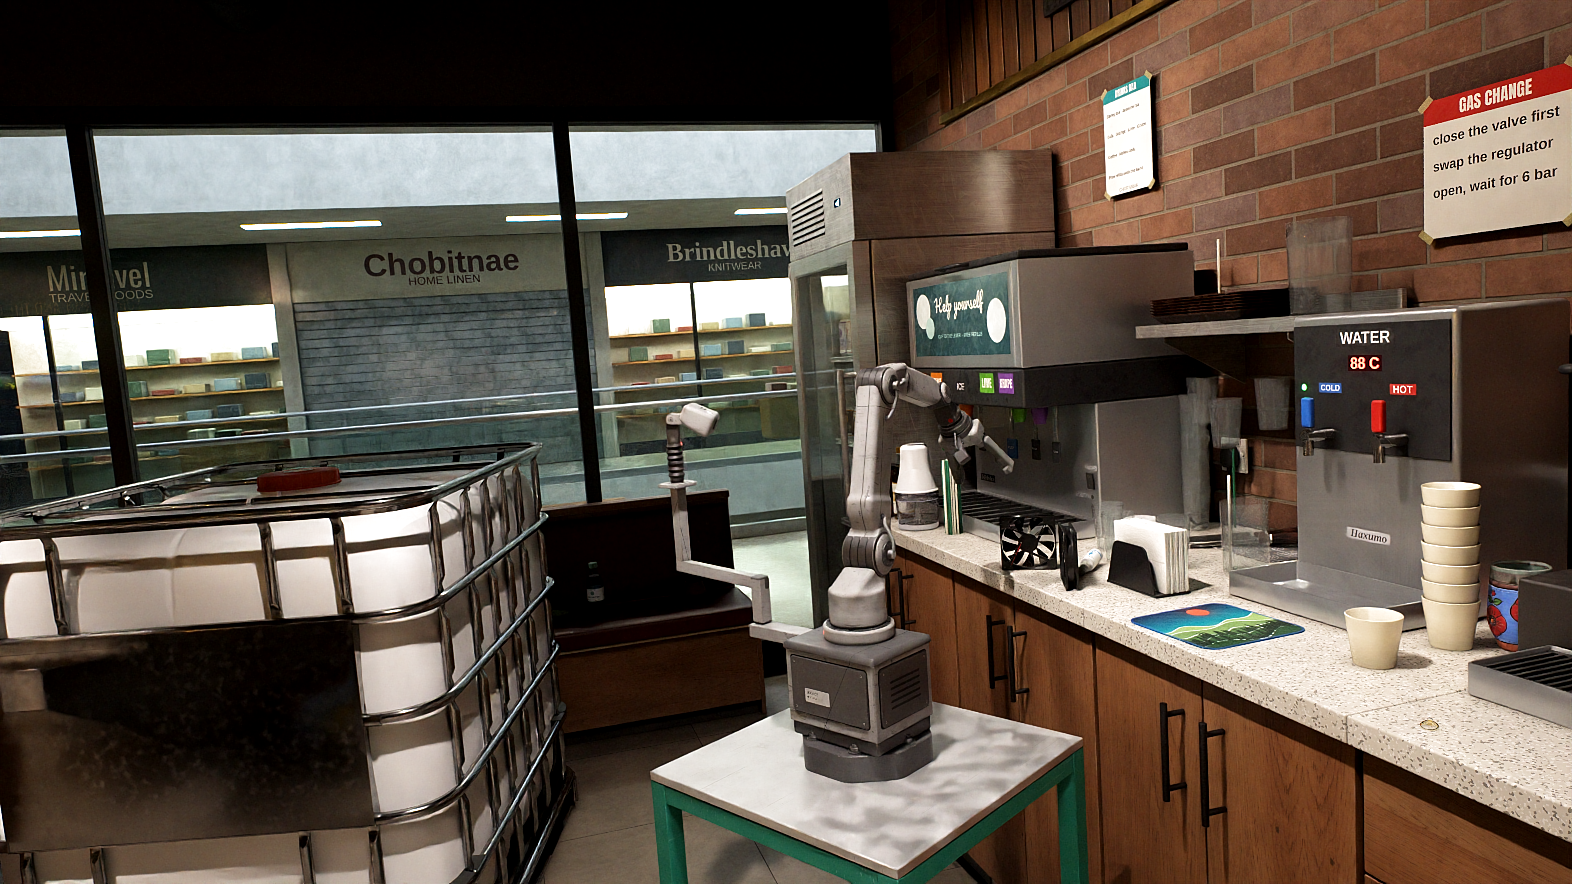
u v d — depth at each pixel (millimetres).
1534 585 1372
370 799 1978
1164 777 1621
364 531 2006
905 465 2708
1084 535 2441
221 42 3575
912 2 4034
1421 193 1934
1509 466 1604
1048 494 2664
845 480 3048
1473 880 1144
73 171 3486
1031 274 2334
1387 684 1369
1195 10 2482
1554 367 1615
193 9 3543
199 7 3547
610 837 2944
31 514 2285
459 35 3798
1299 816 1398
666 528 4055
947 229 3041
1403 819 1229
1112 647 1803
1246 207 2380
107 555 1987
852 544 1704
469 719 2270
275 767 1968
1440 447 1594
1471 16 1804
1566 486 1643
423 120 3795
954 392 2707
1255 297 2090
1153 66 2654
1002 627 2210
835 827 1468
